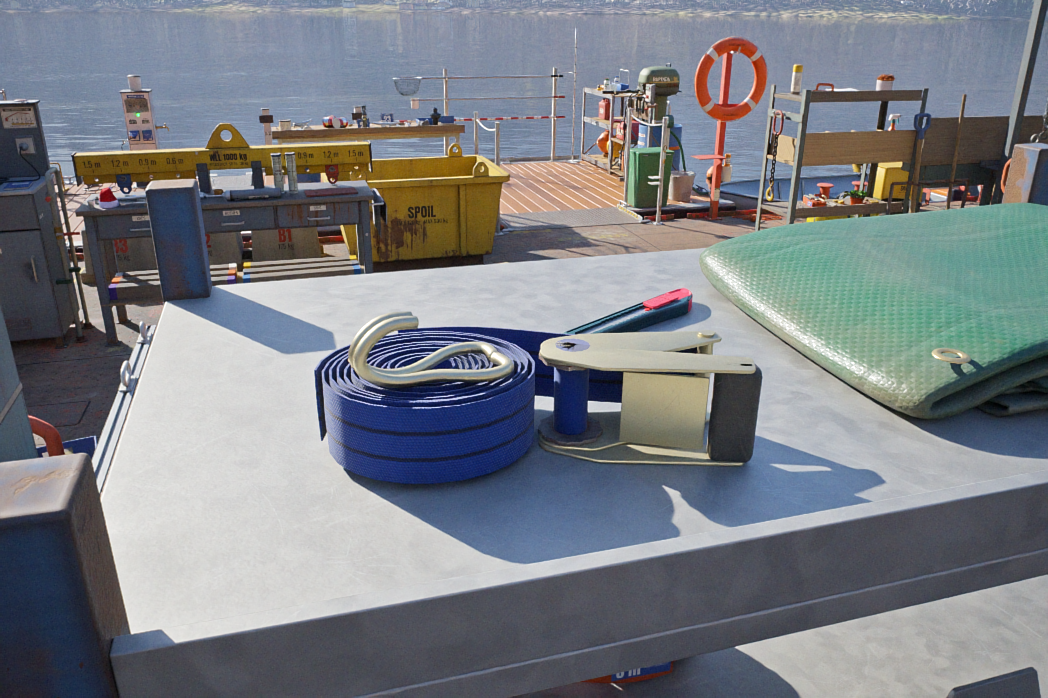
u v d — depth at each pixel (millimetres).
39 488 258
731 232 7309
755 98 7312
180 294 728
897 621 844
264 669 293
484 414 434
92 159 4667
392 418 425
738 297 695
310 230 6119
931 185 5920
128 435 498
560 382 479
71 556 253
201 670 286
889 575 371
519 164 10459
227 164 4885
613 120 9695
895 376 524
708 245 6905
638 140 9344
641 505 432
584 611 326
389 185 5783
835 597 366
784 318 634
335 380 472
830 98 5421
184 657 282
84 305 4968
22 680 263
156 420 516
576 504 432
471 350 479
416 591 306
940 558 377
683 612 342
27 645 259
